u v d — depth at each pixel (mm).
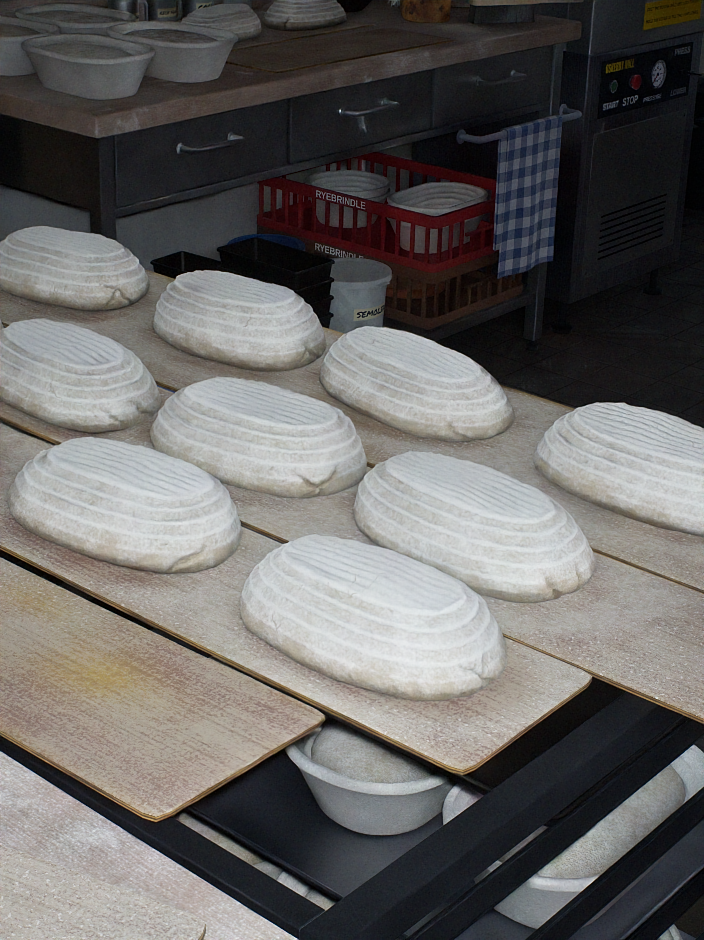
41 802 1084
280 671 1229
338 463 1493
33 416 1647
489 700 1198
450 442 1628
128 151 3065
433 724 1168
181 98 3089
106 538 1357
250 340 1769
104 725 1140
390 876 1024
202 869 1030
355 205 4018
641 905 1470
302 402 1544
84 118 2961
